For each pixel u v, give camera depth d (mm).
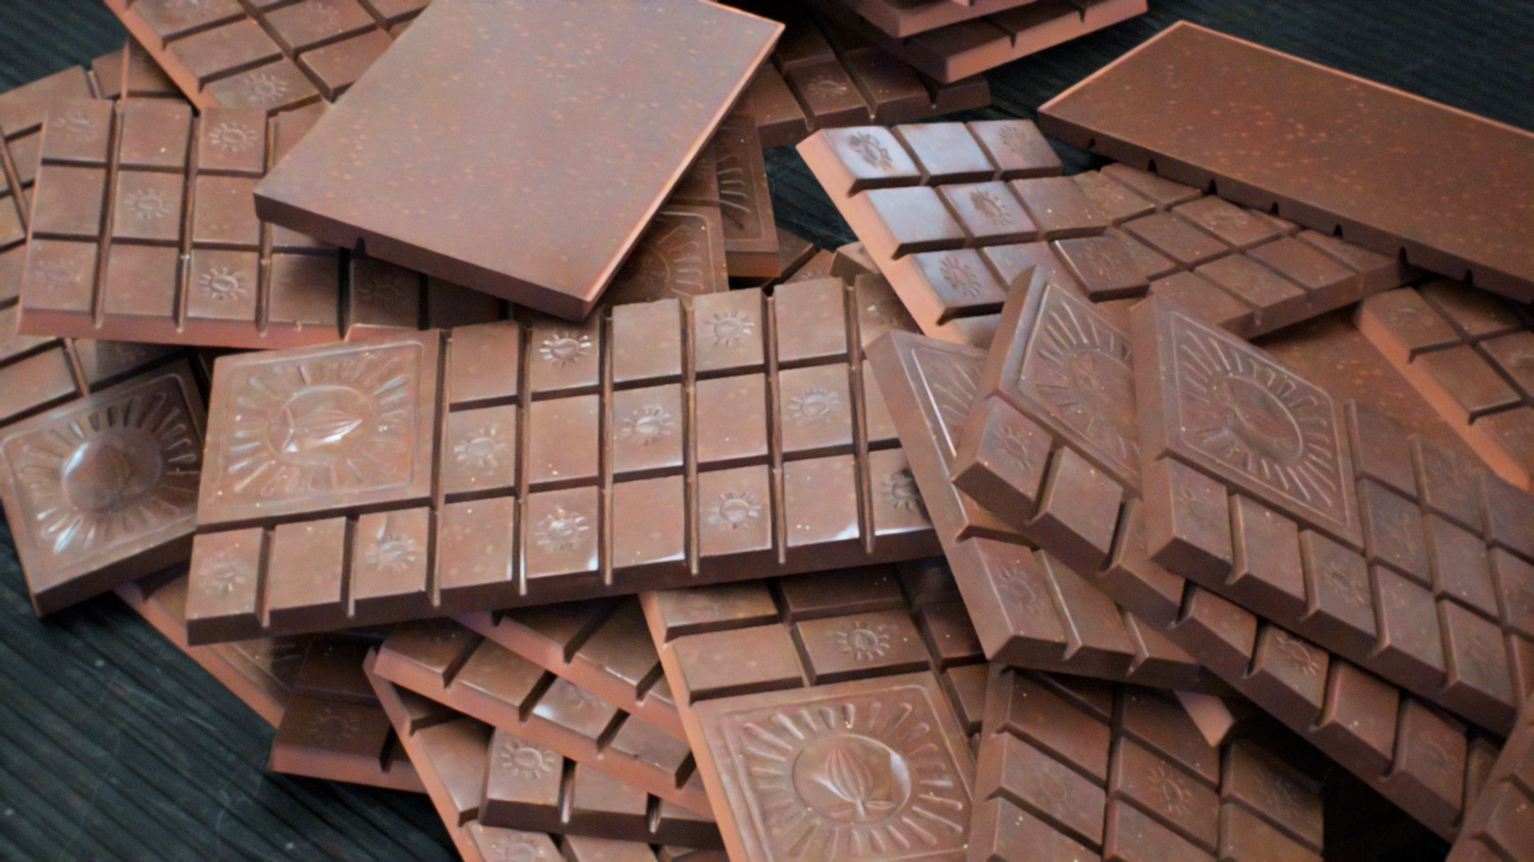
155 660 743
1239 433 684
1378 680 669
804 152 711
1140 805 633
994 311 707
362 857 698
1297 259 819
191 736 725
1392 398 797
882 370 659
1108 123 862
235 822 706
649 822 668
